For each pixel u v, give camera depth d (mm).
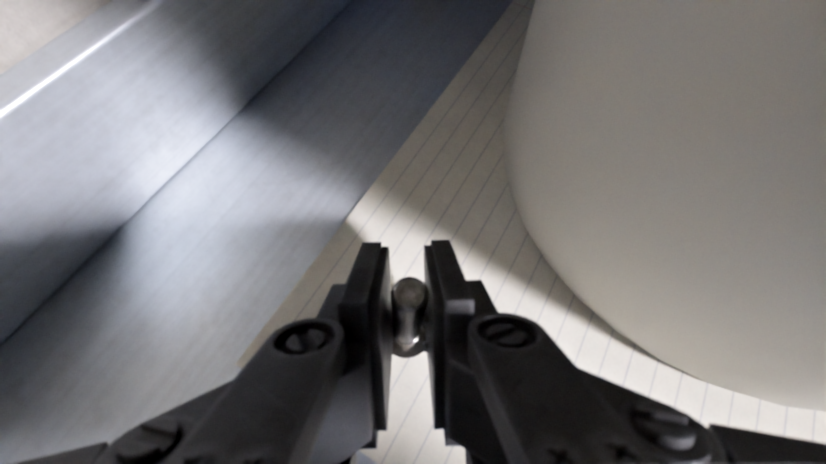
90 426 100
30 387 104
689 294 78
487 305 75
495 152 145
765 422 105
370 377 63
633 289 91
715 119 54
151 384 106
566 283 120
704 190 61
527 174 114
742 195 56
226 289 118
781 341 71
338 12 178
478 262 124
